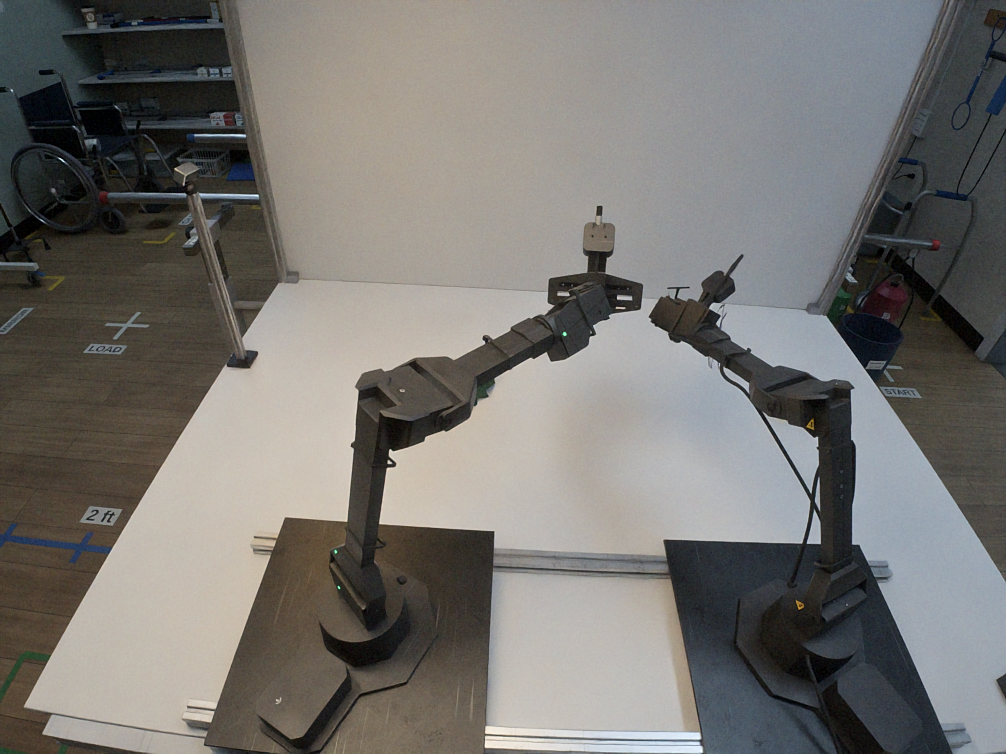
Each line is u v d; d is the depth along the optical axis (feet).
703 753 2.324
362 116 4.410
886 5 3.657
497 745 2.334
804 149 4.410
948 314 9.812
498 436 3.921
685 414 4.174
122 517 5.915
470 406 2.013
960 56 9.373
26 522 5.761
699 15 3.820
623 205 4.829
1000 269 8.628
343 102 4.340
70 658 2.571
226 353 8.227
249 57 4.120
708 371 4.591
